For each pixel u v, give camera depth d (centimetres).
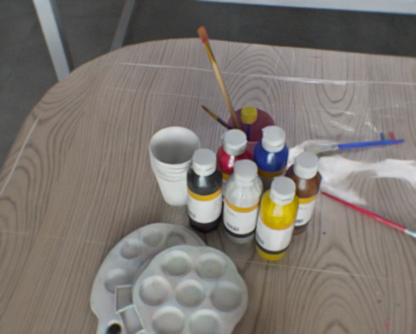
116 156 90.7
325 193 85.6
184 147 80.6
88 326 72.2
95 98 99.4
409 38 228.3
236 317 69.3
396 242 80.6
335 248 79.9
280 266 77.9
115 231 81.5
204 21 234.7
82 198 85.3
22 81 210.2
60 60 133.0
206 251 75.3
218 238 80.9
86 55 220.1
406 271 77.6
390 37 228.6
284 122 95.9
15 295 74.9
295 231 80.0
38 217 83.1
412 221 83.0
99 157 90.6
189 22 234.2
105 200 85.1
